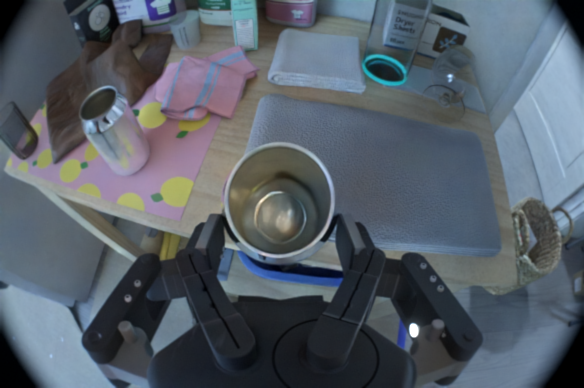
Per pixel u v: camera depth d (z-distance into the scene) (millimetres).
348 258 135
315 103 395
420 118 417
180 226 321
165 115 404
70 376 763
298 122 375
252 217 252
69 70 462
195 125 394
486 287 1024
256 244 243
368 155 352
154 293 113
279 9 501
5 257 513
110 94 297
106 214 1093
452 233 299
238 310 92
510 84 568
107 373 68
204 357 72
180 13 522
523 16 402
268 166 210
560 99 1091
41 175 347
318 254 311
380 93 440
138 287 96
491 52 526
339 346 69
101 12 454
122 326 77
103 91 283
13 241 554
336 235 166
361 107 421
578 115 933
